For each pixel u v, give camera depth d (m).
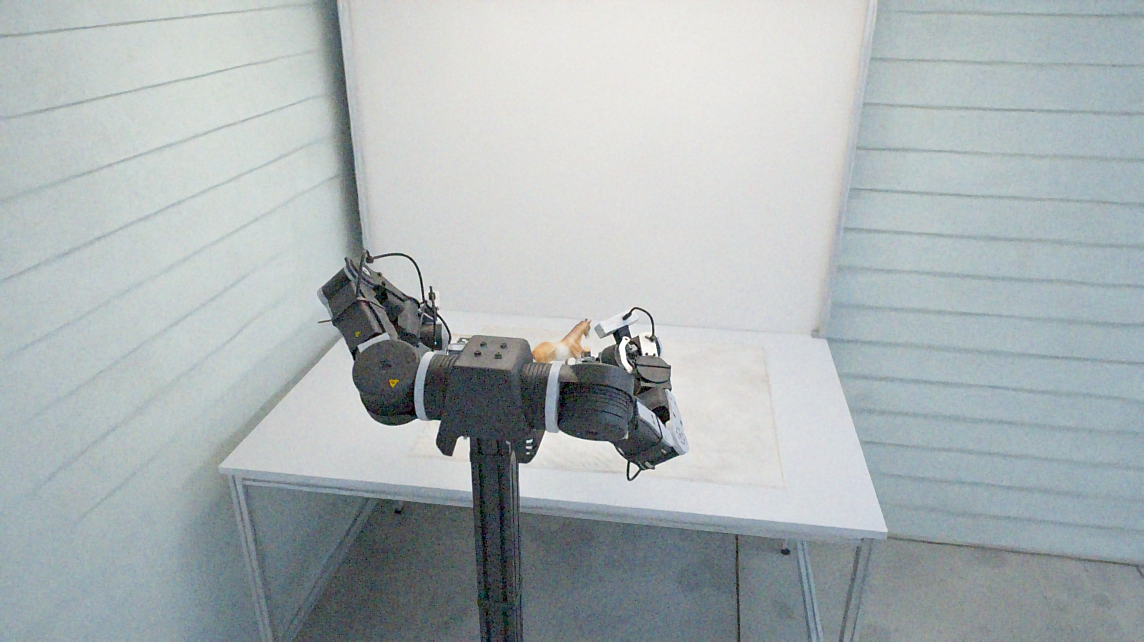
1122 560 2.557
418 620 2.314
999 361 2.349
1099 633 2.294
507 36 2.083
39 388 1.315
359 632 2.271
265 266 1.983
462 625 2.298
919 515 2.606
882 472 2.555
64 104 1.317
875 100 2.106
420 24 2.102
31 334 1.288
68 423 1.386
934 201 2.195
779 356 2.174
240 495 1.720
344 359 2.134
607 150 2.167
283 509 2.150
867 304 2.336
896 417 2.478
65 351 1.368
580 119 2.144
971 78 2.053
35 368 1.309
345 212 2.403
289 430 1.813
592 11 2.027
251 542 1.773
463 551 2.584
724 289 2.283
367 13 2.110
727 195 2.171
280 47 1.959
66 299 1.358
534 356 1.930
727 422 1.860
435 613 2.339
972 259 2.237
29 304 1.286
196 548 1.782
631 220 2.239
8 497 1.269
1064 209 2.147
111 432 1.497
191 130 1.646
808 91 2.032
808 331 2.299
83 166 1.369
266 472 1.670
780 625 2.310
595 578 2.477
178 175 1.622
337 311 1.259
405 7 2.090
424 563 2.531
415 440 1.779
